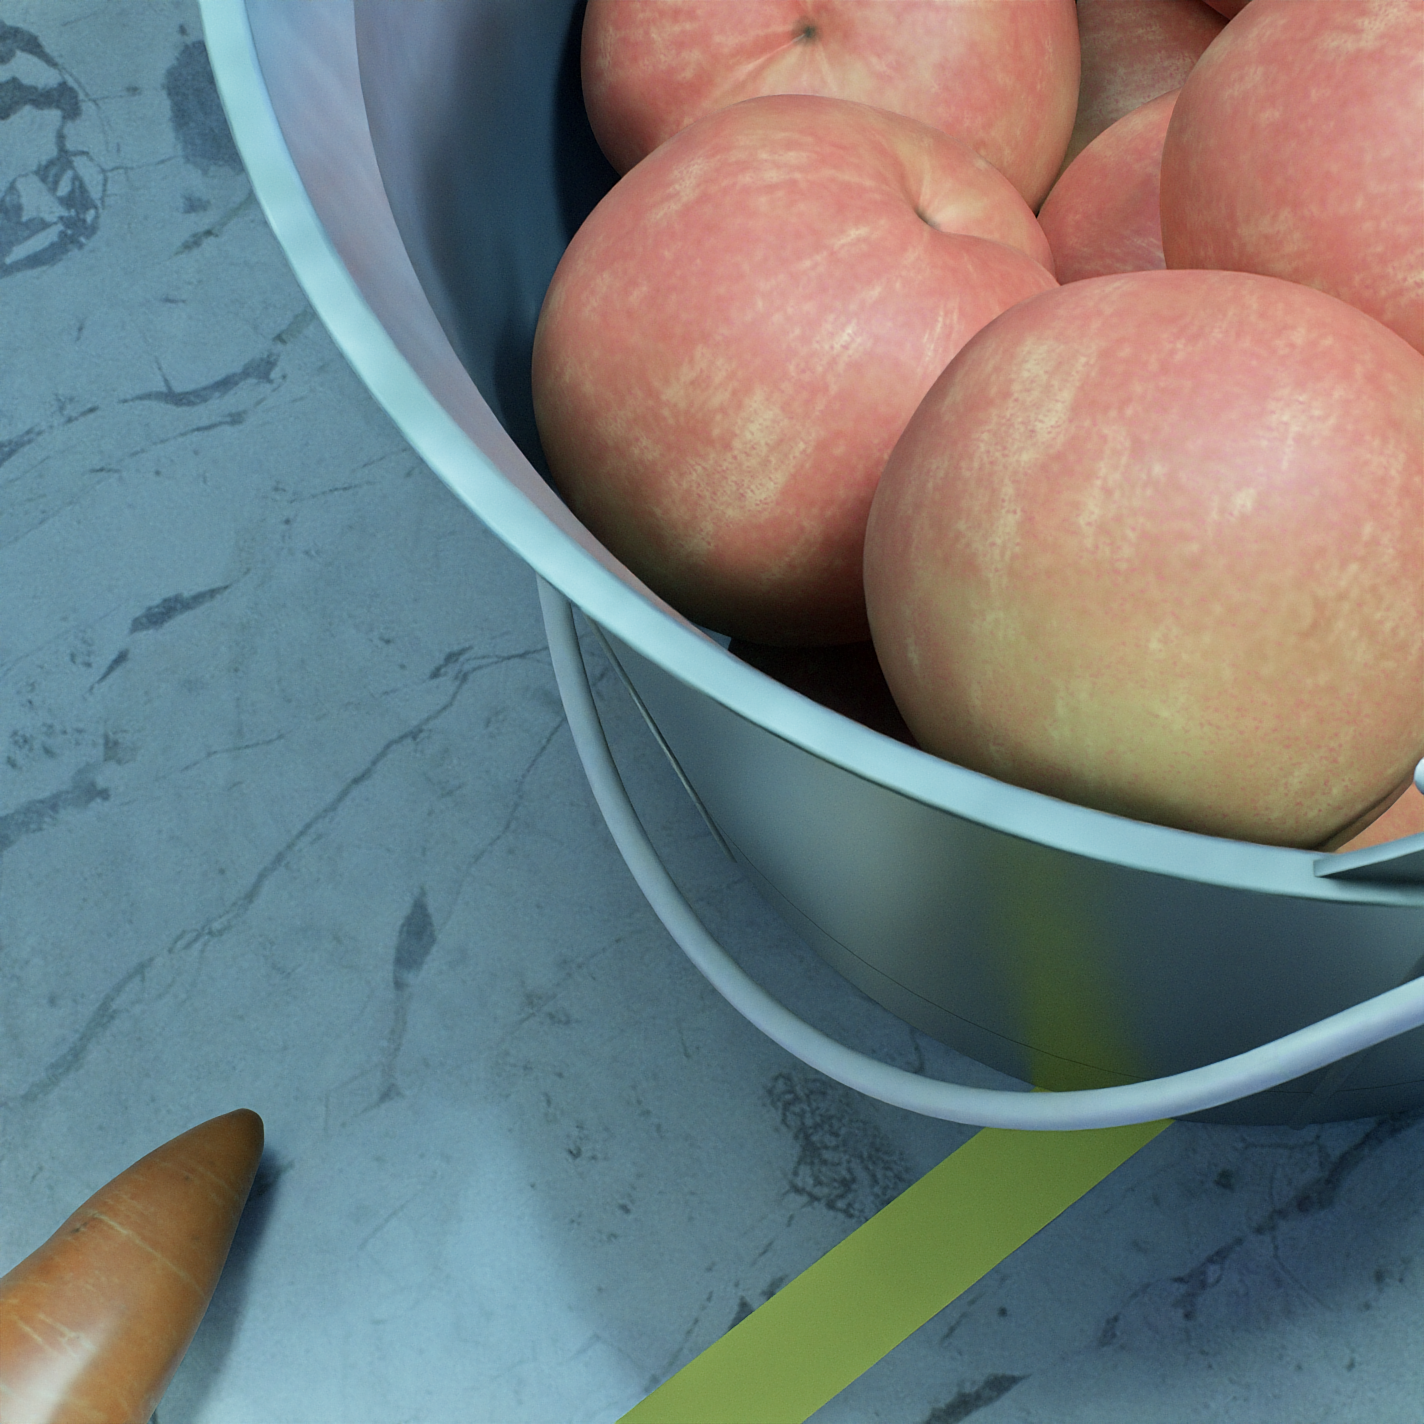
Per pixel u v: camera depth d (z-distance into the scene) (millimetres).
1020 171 619
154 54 778
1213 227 531
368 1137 683
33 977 697
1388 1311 664
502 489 468
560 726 714
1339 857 442
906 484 493
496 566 728
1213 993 559
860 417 539
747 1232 673
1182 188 539
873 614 502
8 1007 695
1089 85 665
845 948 653
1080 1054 634
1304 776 476
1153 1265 669
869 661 626
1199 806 479
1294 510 466
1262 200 521
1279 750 473
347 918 700
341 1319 669
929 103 605
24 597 729
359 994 694
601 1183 678
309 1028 691
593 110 631
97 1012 694
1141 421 470
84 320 753
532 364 571
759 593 556
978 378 486
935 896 556
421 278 530
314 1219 677
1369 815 503
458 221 590
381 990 694
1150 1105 483
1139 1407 658
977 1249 671
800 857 596
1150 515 466
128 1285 641
